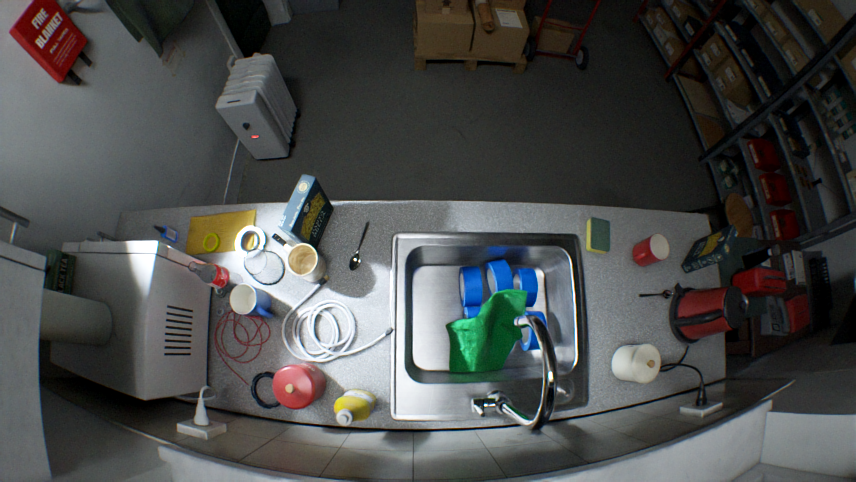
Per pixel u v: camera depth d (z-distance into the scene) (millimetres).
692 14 1743
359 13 2354
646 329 807
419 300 1004
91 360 513
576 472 389
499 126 2022
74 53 522
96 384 642
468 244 871
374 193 1889
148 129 1030
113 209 881
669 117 2116
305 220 740
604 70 2218
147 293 562
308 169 1933
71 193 667
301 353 796
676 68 2047
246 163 1947
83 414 415
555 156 1969
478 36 1889
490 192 1894
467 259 981
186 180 1352
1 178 372
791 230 1291
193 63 1248
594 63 2235
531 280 903
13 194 425
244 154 1922
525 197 1888
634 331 806
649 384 763
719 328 633
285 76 2153
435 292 1010
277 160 1954
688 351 783
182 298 684
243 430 623
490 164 1944
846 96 595
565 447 543
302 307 827
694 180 1958
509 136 2002
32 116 448
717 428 385
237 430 614
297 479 390
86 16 529
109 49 697
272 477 385
